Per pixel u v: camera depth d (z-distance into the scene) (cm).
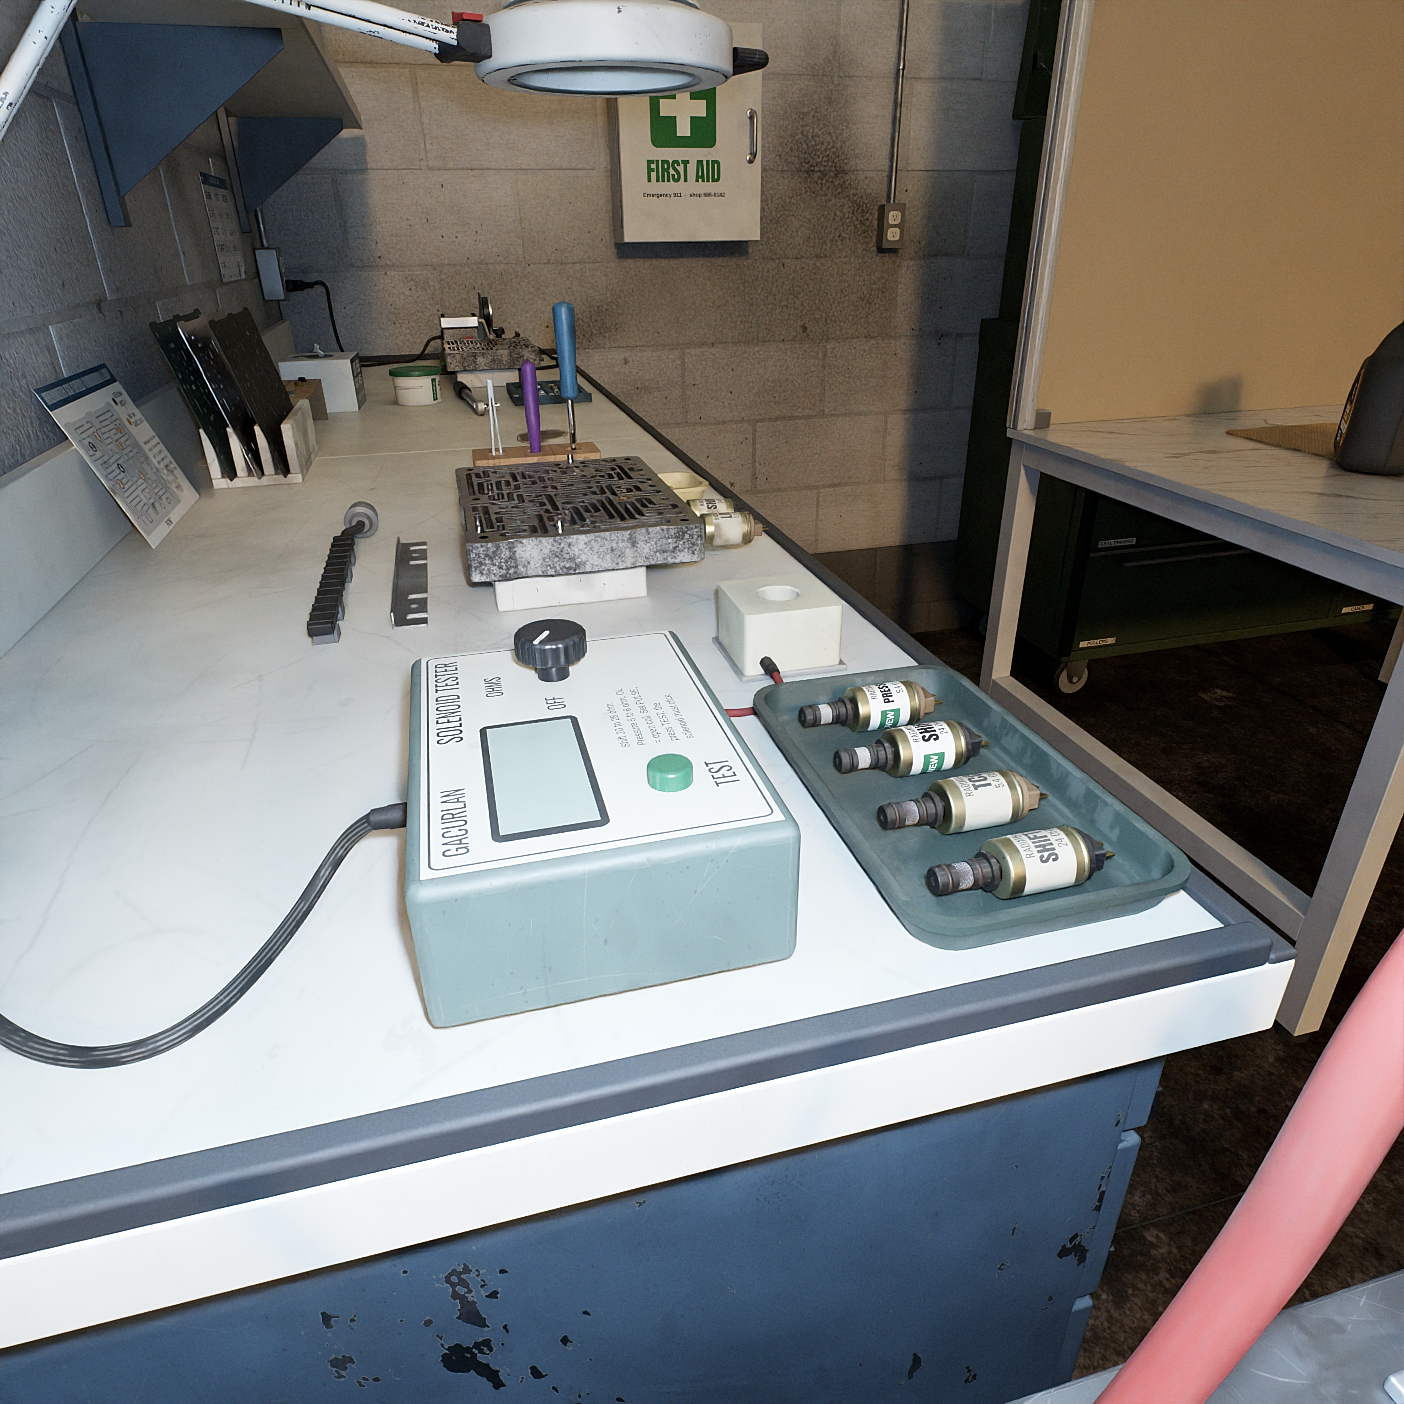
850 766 47.7
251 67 105.6
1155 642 252.9
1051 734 202.2
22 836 45.9
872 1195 41.5
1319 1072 13.4
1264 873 153.8
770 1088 32.0
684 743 38.6
